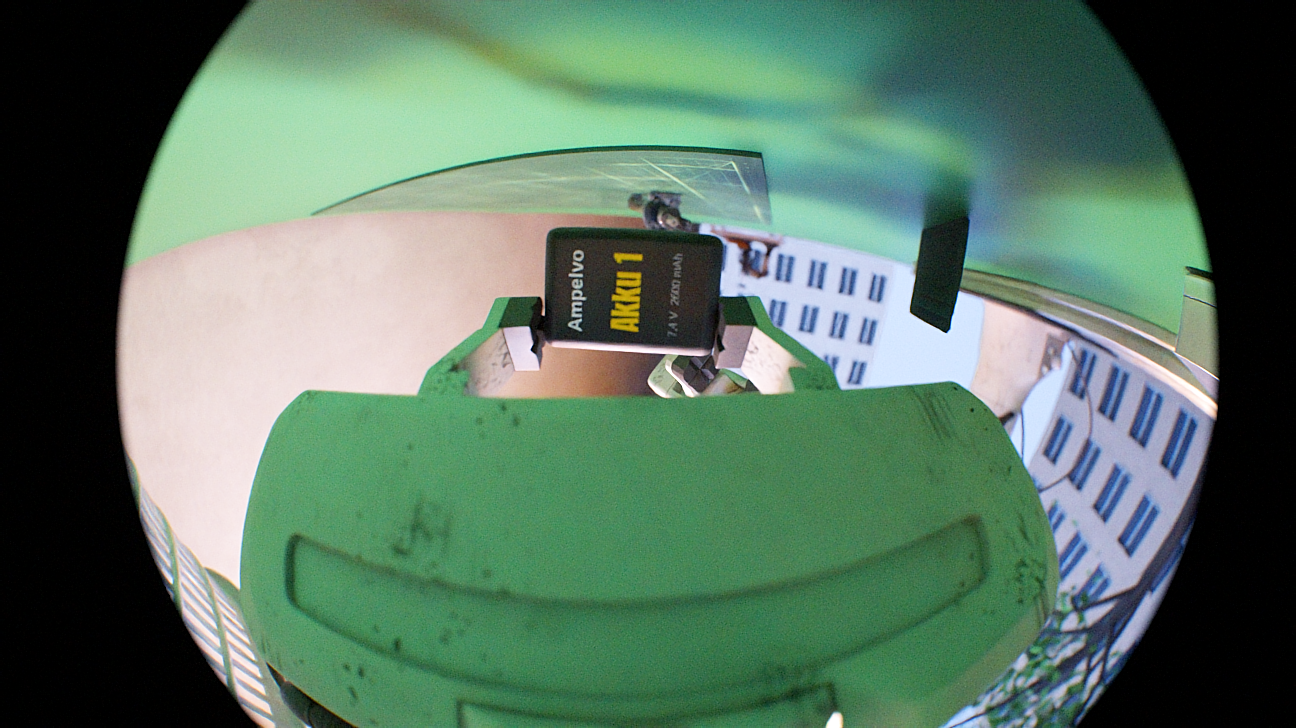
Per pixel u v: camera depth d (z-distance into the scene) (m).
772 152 0.134
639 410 0.064
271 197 0.120
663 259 0.098
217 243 0.162
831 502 0.052
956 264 0.141
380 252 0.557
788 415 0.065
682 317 0.103
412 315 0.697
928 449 0.060
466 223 0.814
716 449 0.059
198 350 0.153
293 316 0.366
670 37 0.052
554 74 0.071
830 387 0.081
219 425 0.198
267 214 0.175
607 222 1.805
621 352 2.522
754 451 0.059
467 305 0.902
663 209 0.311
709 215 0.540
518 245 1.088
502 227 0.977
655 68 0.068
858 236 0.421
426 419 0.057
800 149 0.120
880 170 0.116
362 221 0.484
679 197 0.327
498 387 0.097
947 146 0.067
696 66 0.065
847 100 0.065
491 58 0.056
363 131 0.081
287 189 0.120
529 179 0.256
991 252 0.188
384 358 0.626
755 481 0.055
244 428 0.257
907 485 0.054
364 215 0.485
